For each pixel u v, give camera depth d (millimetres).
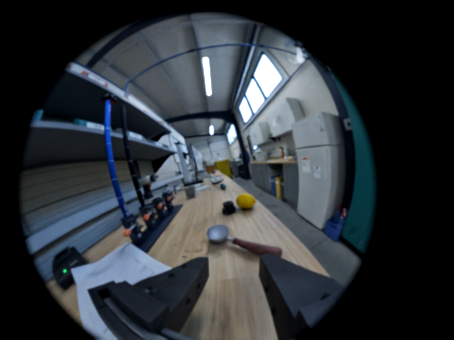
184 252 183
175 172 1616
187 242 215
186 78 2069
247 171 4879
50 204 117
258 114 2184
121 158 589
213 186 769
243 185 3725
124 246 219
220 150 8578
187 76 1975
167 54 980
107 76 947
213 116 4409
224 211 296
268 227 177
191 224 296
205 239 211
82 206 280
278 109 1098
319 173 581
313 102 471
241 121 3599
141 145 530
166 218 367
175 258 169
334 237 350
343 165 328
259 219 217
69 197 217
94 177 372
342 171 349
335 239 329
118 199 197
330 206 482
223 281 101
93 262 141
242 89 2173
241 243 144
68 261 75
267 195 2176
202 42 686
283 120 1123
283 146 1713
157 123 718
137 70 1253
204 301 77
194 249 186
